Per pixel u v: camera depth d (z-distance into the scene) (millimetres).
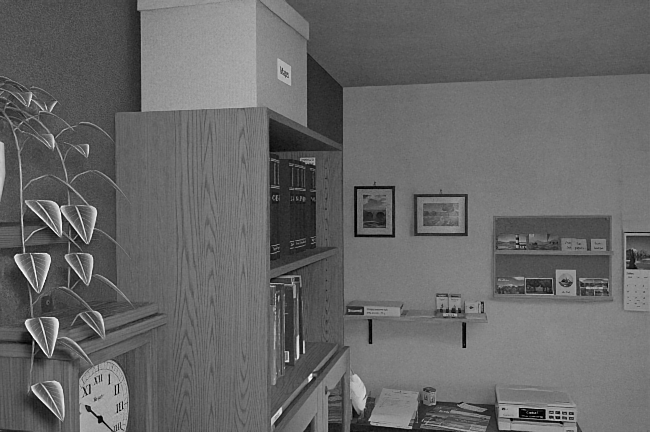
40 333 575
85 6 1193
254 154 1226
